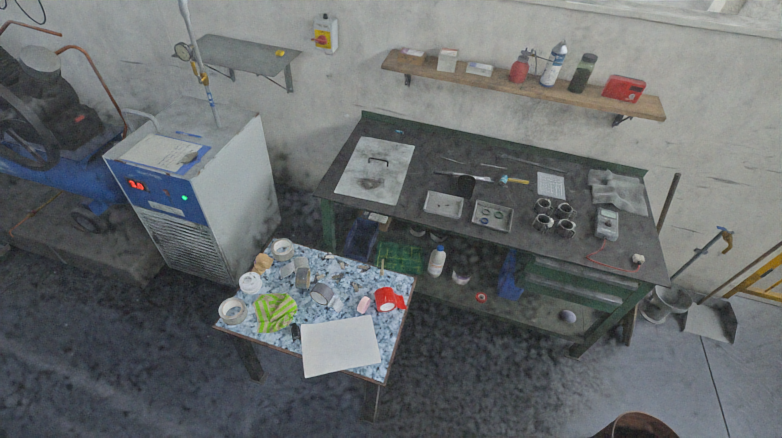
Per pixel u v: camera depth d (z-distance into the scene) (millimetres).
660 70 1693
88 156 2028
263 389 1975
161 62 2533
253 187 2199
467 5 1747
